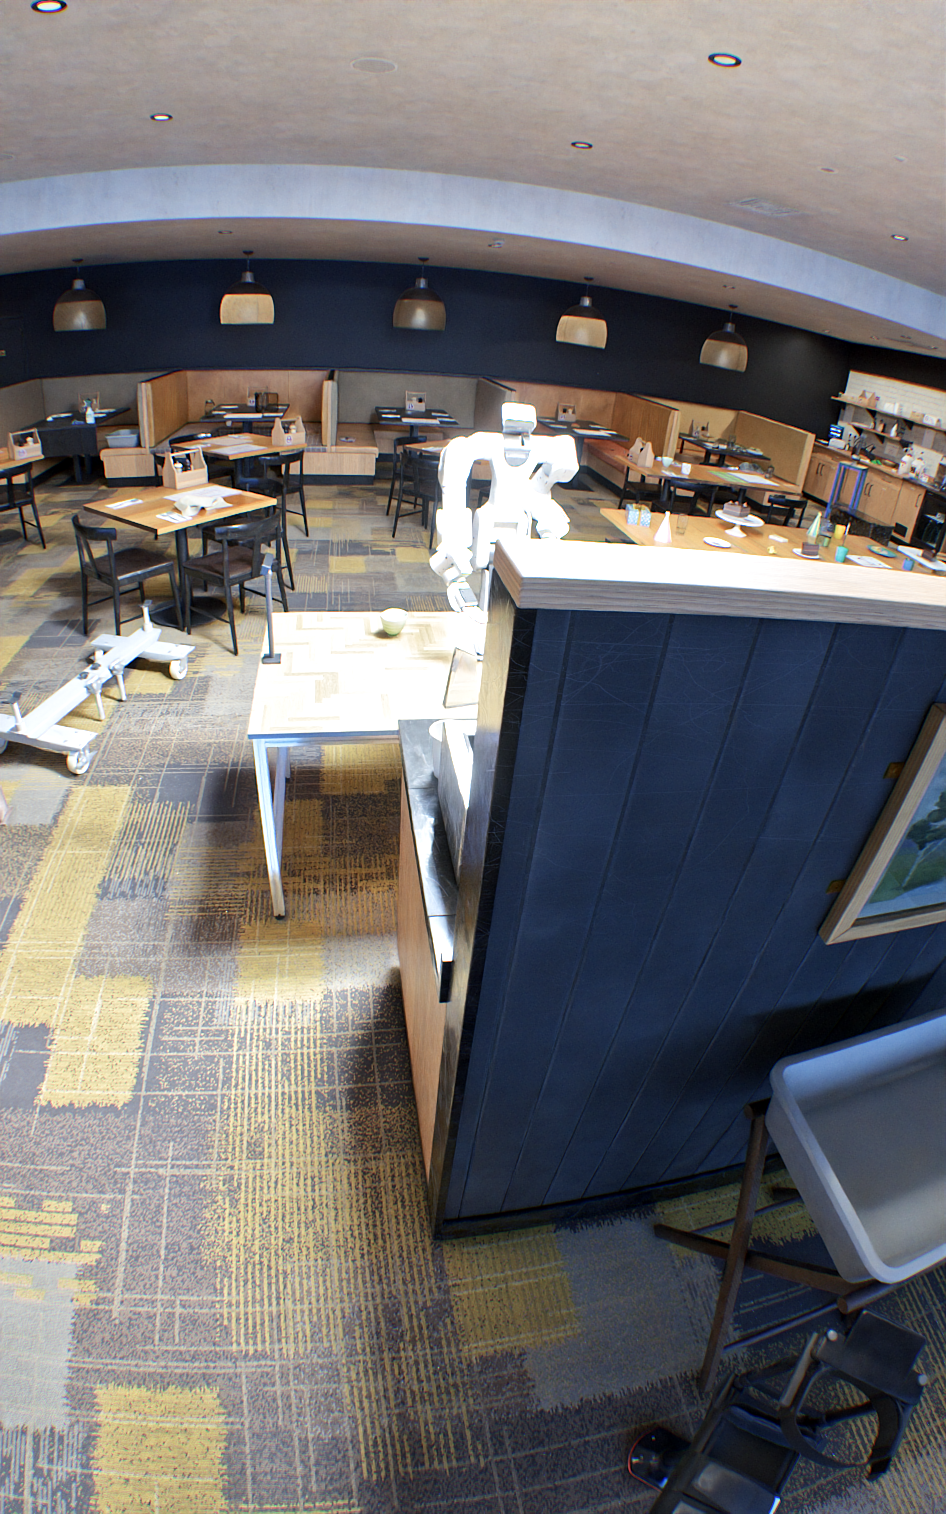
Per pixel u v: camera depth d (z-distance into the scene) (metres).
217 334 7.906
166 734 3.089
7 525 5.727
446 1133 1.103
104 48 1.806
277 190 4.194
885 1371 0.599
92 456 7.951
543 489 2.813
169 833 2.535
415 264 7.820
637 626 0.623
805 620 0.651
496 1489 0.954
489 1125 1.119
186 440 5.851
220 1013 1.907
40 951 1.983
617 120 2.752
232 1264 1.315
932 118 1.790
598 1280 1.365
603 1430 1.066
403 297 7.136
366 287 7.934
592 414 9.265
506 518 2.684
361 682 2.117
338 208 4.353
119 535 5.541
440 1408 1.098
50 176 3.740
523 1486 0.961
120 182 3.905
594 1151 1.274
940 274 4.444
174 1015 1.876
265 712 1.923
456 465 2.440
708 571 0.633
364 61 2.200
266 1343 1.174
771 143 2.635
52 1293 1.159
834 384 9.575
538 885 0.789
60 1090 1.605
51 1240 1.264
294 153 3.801
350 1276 1.333
